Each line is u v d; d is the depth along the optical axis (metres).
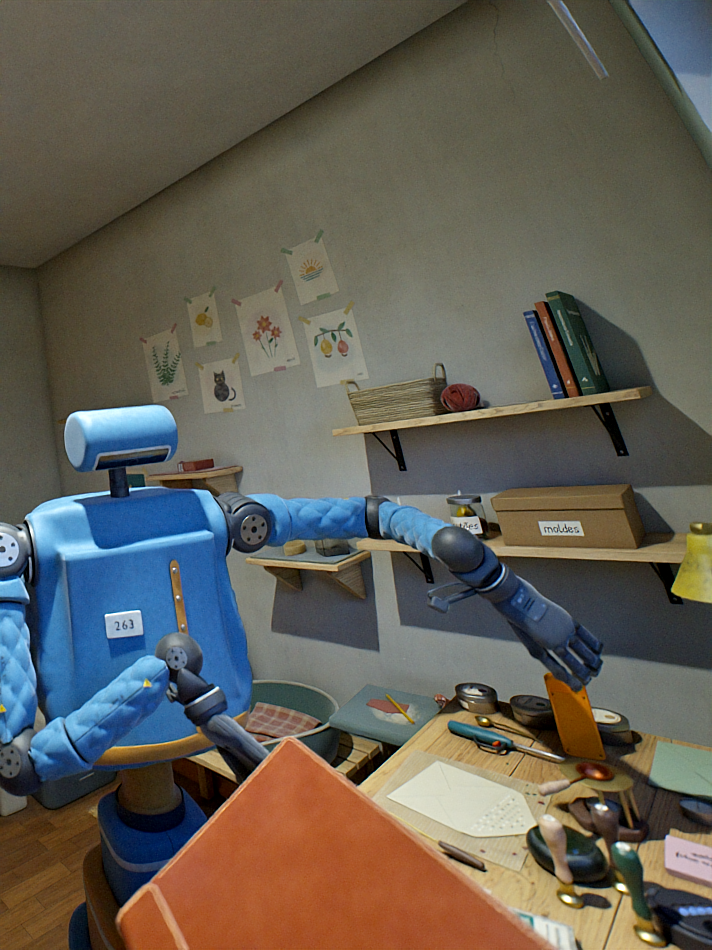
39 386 3.054
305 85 1.735
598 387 1.039
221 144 2.071
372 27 1.479
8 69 1.574
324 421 1.708
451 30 1.450
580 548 1.003
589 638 0.685
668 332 1.032
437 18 1.451
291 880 0.460
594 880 0.553
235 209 2.100
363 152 1.666
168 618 0.902
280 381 1.865
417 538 0.866
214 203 2.194
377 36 1.517
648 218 1.073
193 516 1.012
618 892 0.539
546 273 1.230
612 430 1.093
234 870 0.505
